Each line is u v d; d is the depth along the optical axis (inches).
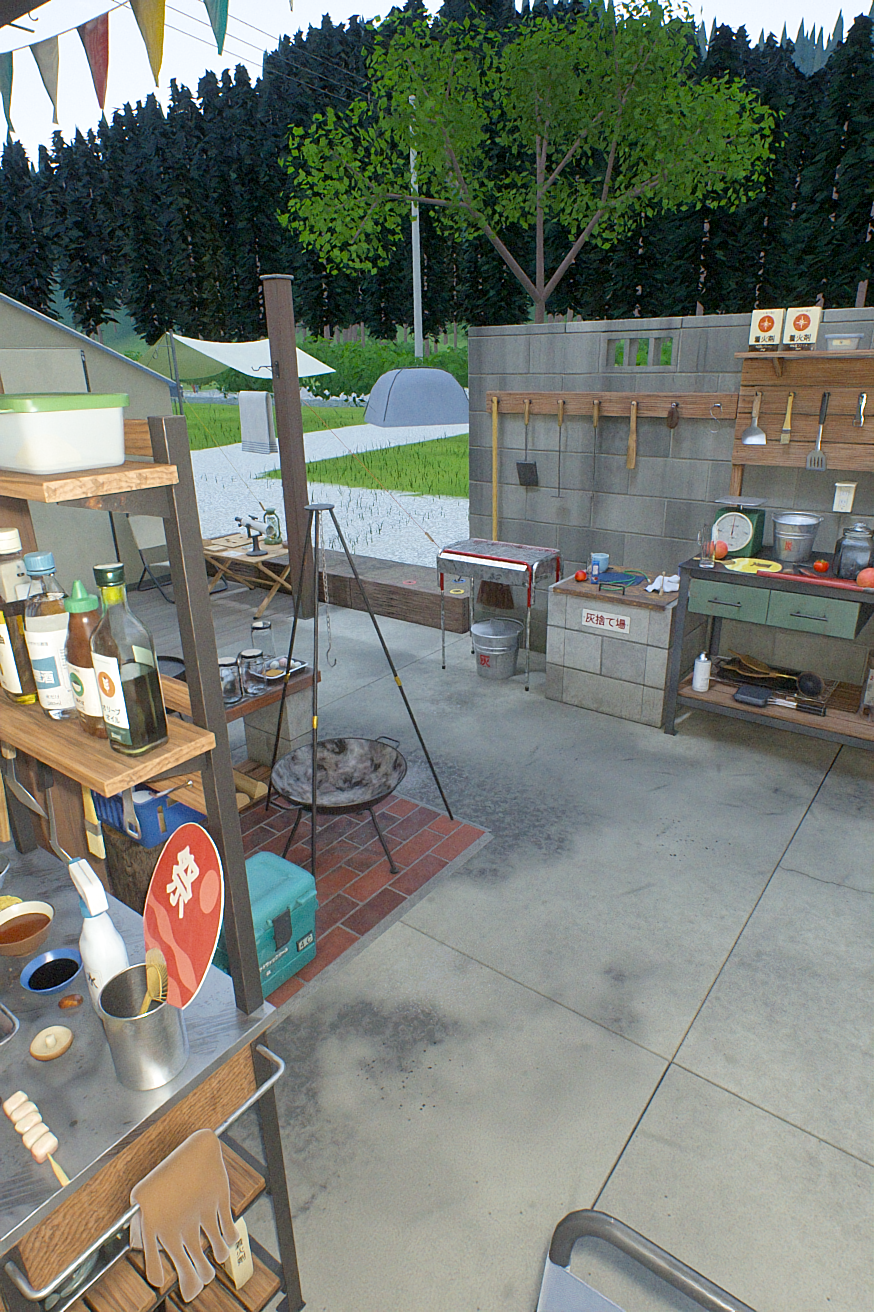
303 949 85.31
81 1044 43.43
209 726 38.27
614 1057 75.10
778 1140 66.86
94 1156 37.25
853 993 82.04
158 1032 39.67
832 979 83.93
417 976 85.48
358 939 90.54
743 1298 55.71
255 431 199.56
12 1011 45.76
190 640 36.71
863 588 111.49
